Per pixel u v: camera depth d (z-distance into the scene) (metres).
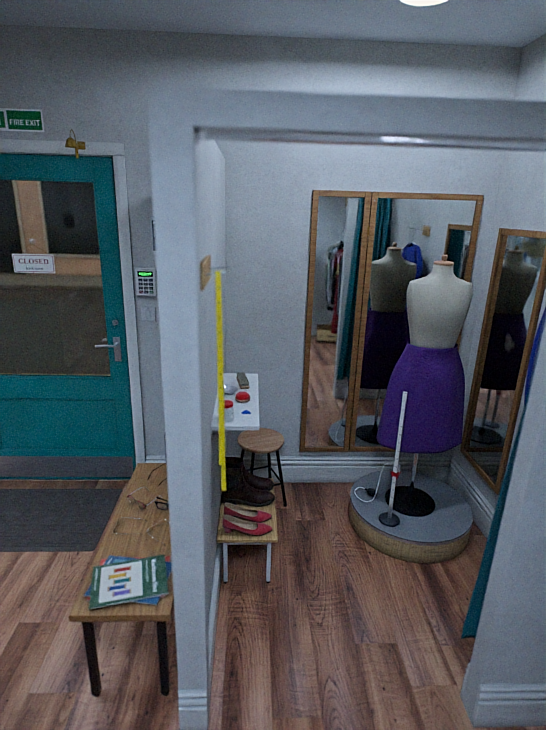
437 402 2.480
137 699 1.800
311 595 2.307
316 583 2.381
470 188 2.688
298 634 2.093
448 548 2.529
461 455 3.121
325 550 2.614
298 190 2.656
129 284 2.775
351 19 2.171
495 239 2.719
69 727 1.697
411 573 2.465
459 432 2.604
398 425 2.565
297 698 1.820
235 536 2.265
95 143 2.525
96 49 2.400
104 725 1.707
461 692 1.832
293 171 2.623
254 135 1.219
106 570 1.816
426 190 2.682
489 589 1.629
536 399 1.375
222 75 2.458
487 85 2.520
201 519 1.415
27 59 2.402
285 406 3.086
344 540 2.697
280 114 1.069
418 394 2.475
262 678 1.893
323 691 1.849
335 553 2.593
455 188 2.685
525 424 1.429
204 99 1.053
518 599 1.565
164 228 1.140
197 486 1.378
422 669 1.949
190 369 1.259
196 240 1.174
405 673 1.930
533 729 1.733
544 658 1.659
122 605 1.678
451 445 2.595
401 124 1.085
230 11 2.119
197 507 1.401
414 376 2.465
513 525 1.486
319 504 3.019
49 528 2.723
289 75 2.470
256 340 2.933
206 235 1.617
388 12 2.083
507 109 1.083
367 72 2.479
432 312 2.338
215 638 2.059
